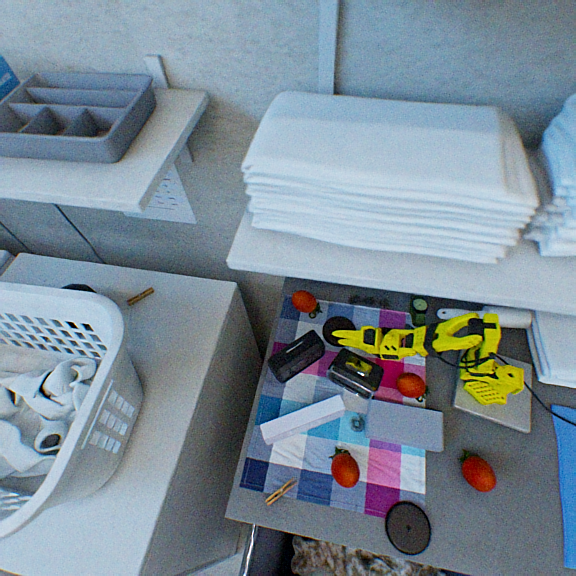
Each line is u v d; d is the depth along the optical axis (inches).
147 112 22.24
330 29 19.80
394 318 36.49
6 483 27.22
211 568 54.34
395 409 29.94
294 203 18.02
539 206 17.87
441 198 15.46
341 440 30.21
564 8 17.51
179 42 22.45
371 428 29.17
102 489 26.87
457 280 17.65
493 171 15.70
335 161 16.49
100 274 38.27
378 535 26.53
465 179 15.48
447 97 22.13
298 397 32.46
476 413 30.49
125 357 25.67
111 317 23.73
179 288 36.81
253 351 48.40
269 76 23.18
